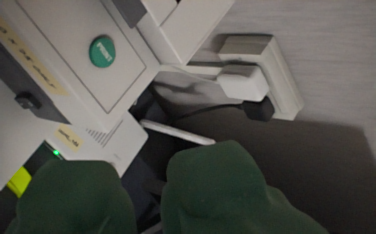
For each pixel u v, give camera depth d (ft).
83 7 1.256
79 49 1.263
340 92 2.110
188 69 2.570
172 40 1.374
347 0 1.719
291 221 0.269
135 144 2.681
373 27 1.747
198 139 2.513
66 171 0.286
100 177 0.286
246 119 2.708
